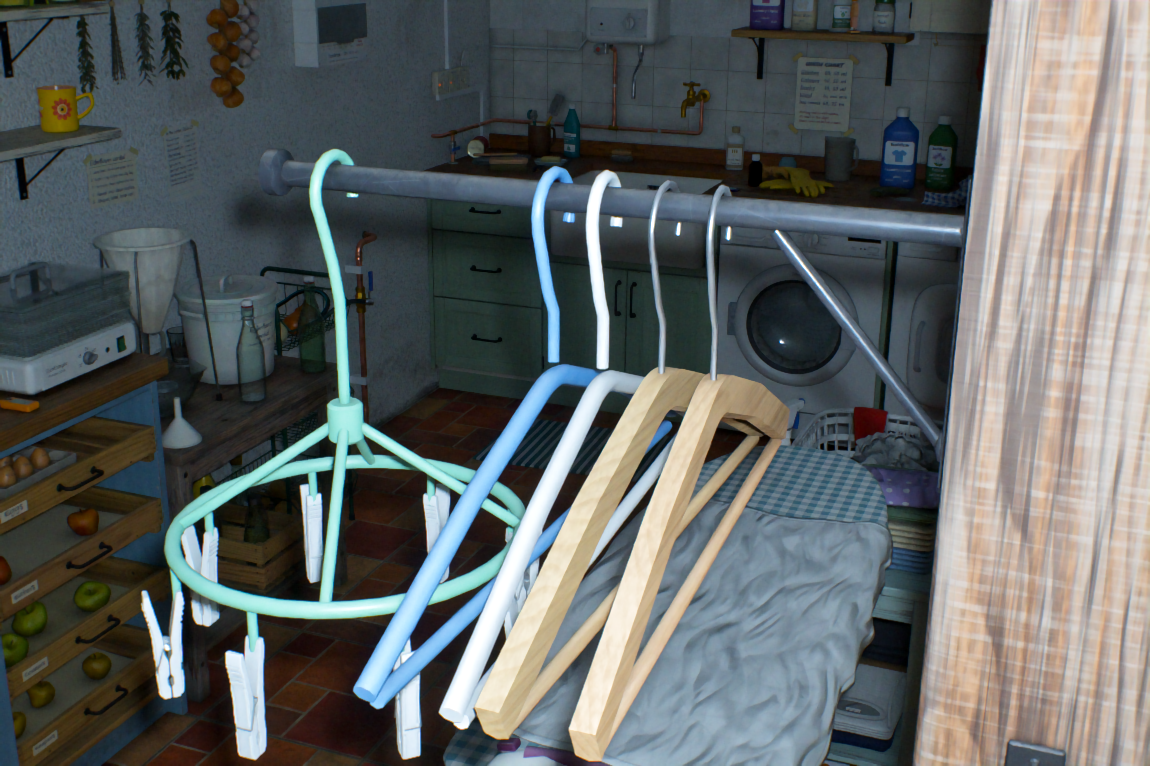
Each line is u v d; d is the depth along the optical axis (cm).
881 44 498.4
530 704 62.7
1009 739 67.1
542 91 553.0
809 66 510.0
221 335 347.1
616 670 59.5
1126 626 63.4
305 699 331.0
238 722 77.4
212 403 339.3
